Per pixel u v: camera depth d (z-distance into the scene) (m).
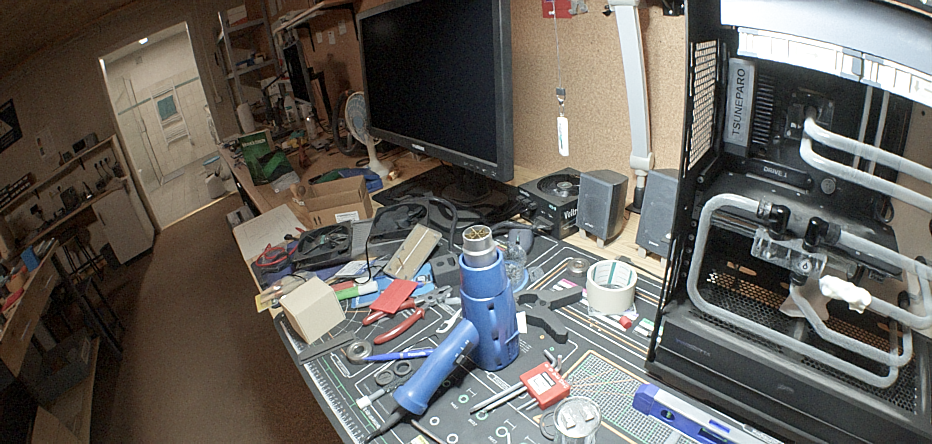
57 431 0.804
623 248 0.809
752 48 0.262
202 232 3.071
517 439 0.479
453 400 0.547
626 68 0.699
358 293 0.775
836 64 0.208
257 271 0.925
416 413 0.508
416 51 0.795
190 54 5.232
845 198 0.353
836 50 0.201
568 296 0.673
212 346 1.764
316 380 0.603
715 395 0.437
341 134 2.009
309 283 0.719
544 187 0.977
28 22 1.125
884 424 0.246
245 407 1.417
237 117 3.477
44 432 0.727
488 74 0.644
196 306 2.093
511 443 0.475
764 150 0.420
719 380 0.430
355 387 0.585
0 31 0.876
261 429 1.320
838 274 0.373
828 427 0.314
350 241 0.903
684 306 0.471
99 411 1.336
